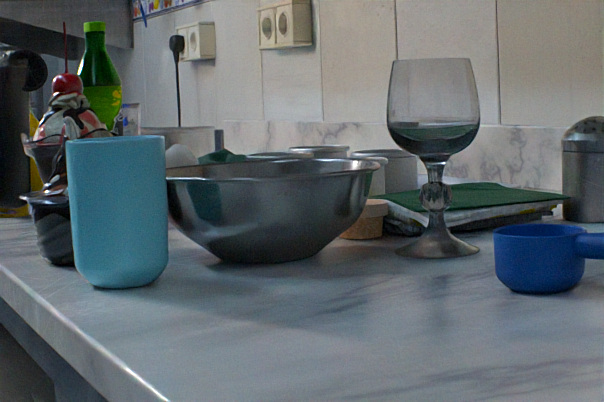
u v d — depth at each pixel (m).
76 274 0.748
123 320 0.585
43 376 2.002
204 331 0.552
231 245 0.746
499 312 0.568
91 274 0.675
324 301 0.621
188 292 0.665
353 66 1.686
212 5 2.224
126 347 0.519
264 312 0.596
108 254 0.668
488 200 0.901
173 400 0.425
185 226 0.752
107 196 0.663
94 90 1.220
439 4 1.448
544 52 1.251
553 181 1.207
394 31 1.563
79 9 2.695
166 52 2.521
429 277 0.686
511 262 0.609
